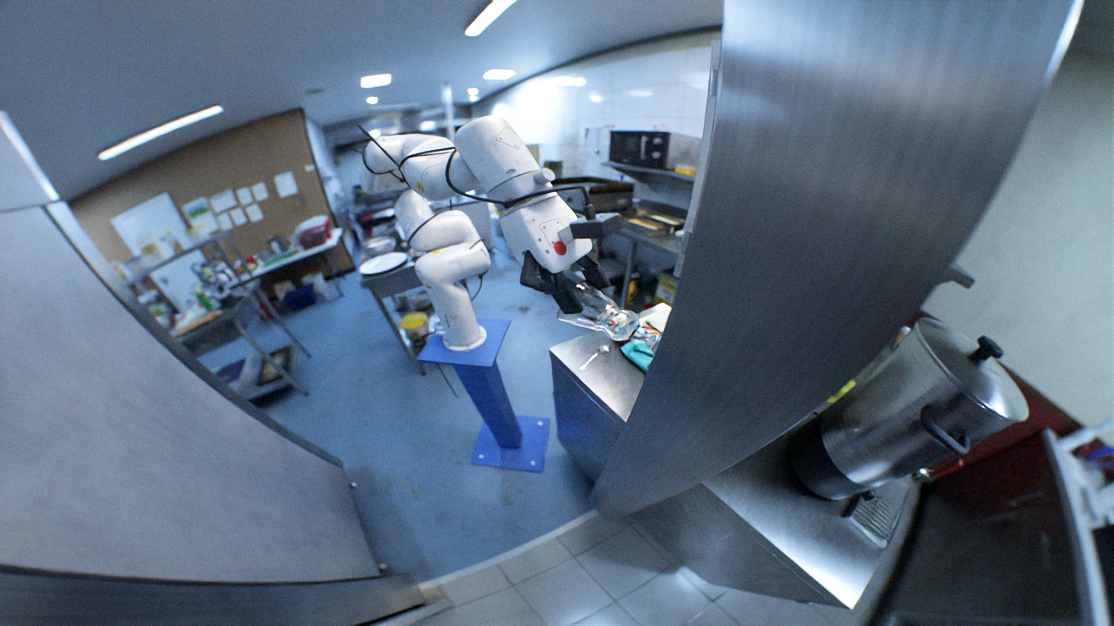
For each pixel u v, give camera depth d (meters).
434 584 0.719
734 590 0.665
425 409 1.533
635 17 0.807
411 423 1.443
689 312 0.231
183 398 0.344
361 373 1.738
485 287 2.689
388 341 2.029
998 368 0.132
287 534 0.430
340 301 2.545
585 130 2.127
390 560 0.778
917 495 0.751
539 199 0.294
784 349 0.166
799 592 0.263
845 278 0.113
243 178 1.565
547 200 0.314
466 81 2.139
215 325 0.867
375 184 0.466
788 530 0.331
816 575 0.237
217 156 1.219
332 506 0.744
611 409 0.608
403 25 0.703
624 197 1.896
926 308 0.750
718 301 0.200
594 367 0.711
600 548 0.919
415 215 0.554
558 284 0.334
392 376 1.734
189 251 0.753
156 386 0.268
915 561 0.405
